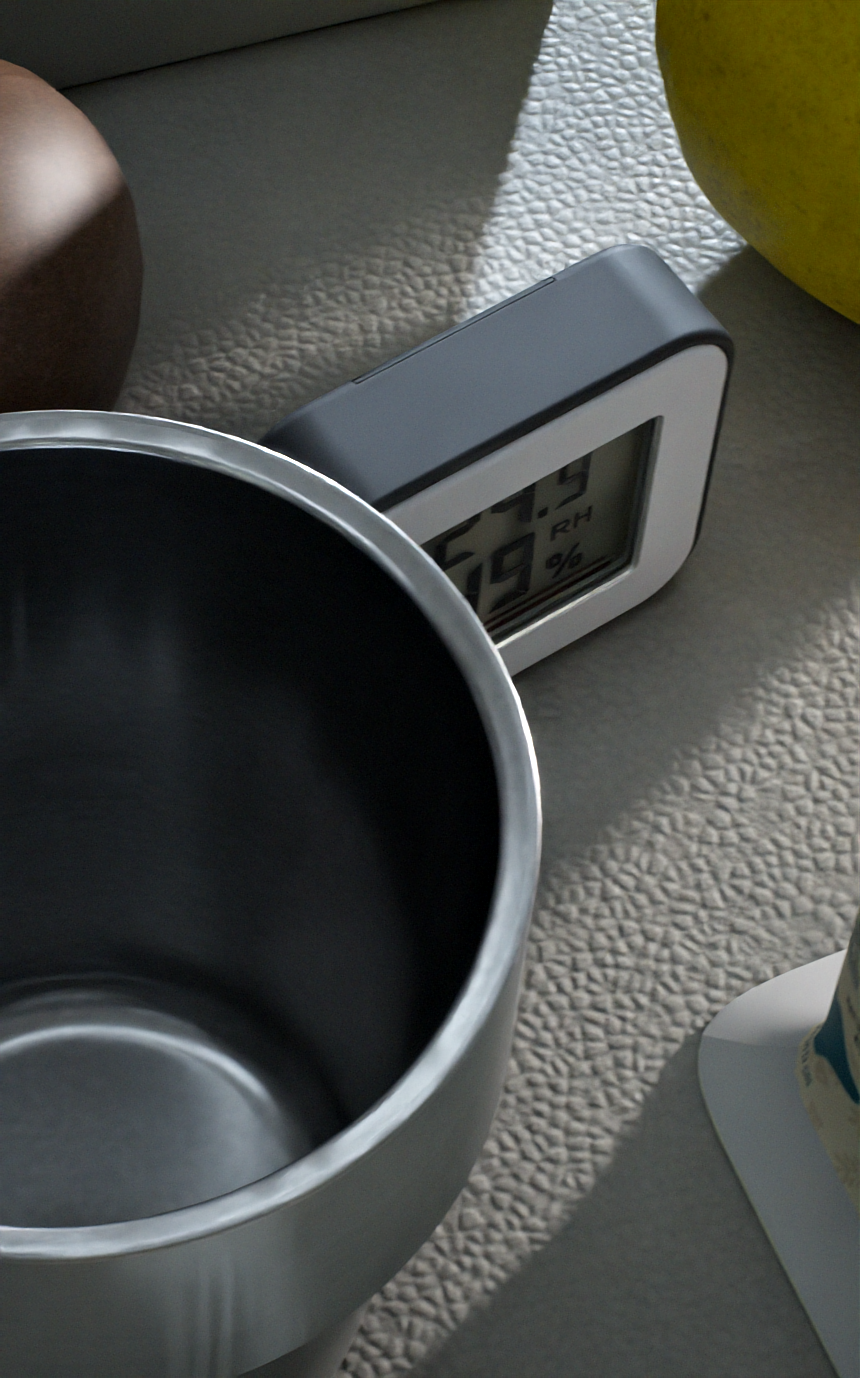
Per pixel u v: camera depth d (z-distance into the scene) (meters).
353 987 0.361
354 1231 0.300
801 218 0.412
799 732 0.418
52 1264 0.283
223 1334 0.303
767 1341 0.379
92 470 0.325
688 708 0.419
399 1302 0.380
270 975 0.376
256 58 0.466
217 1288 0.294
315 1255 0.298
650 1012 0.399
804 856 0.410
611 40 0.471
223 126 0.460
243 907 0.371
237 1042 0.386
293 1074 0.383
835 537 0.432
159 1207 0.377
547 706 0.418
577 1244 0.384
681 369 0.384
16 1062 0.385
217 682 0.345
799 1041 0.392
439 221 0.454
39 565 0.335
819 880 0.408
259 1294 0.299
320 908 0.360
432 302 0.447
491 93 0.465
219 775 0.356
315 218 0.453
